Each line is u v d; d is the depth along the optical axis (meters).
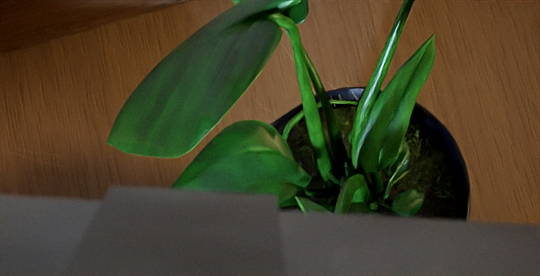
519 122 0.404
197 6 0.434
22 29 0.428
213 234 0.084
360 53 0.419
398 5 0.421
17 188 0.427
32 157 0.429
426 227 0.096
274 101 0.420
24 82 0.437
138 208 0.091
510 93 0.407
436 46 0.415
